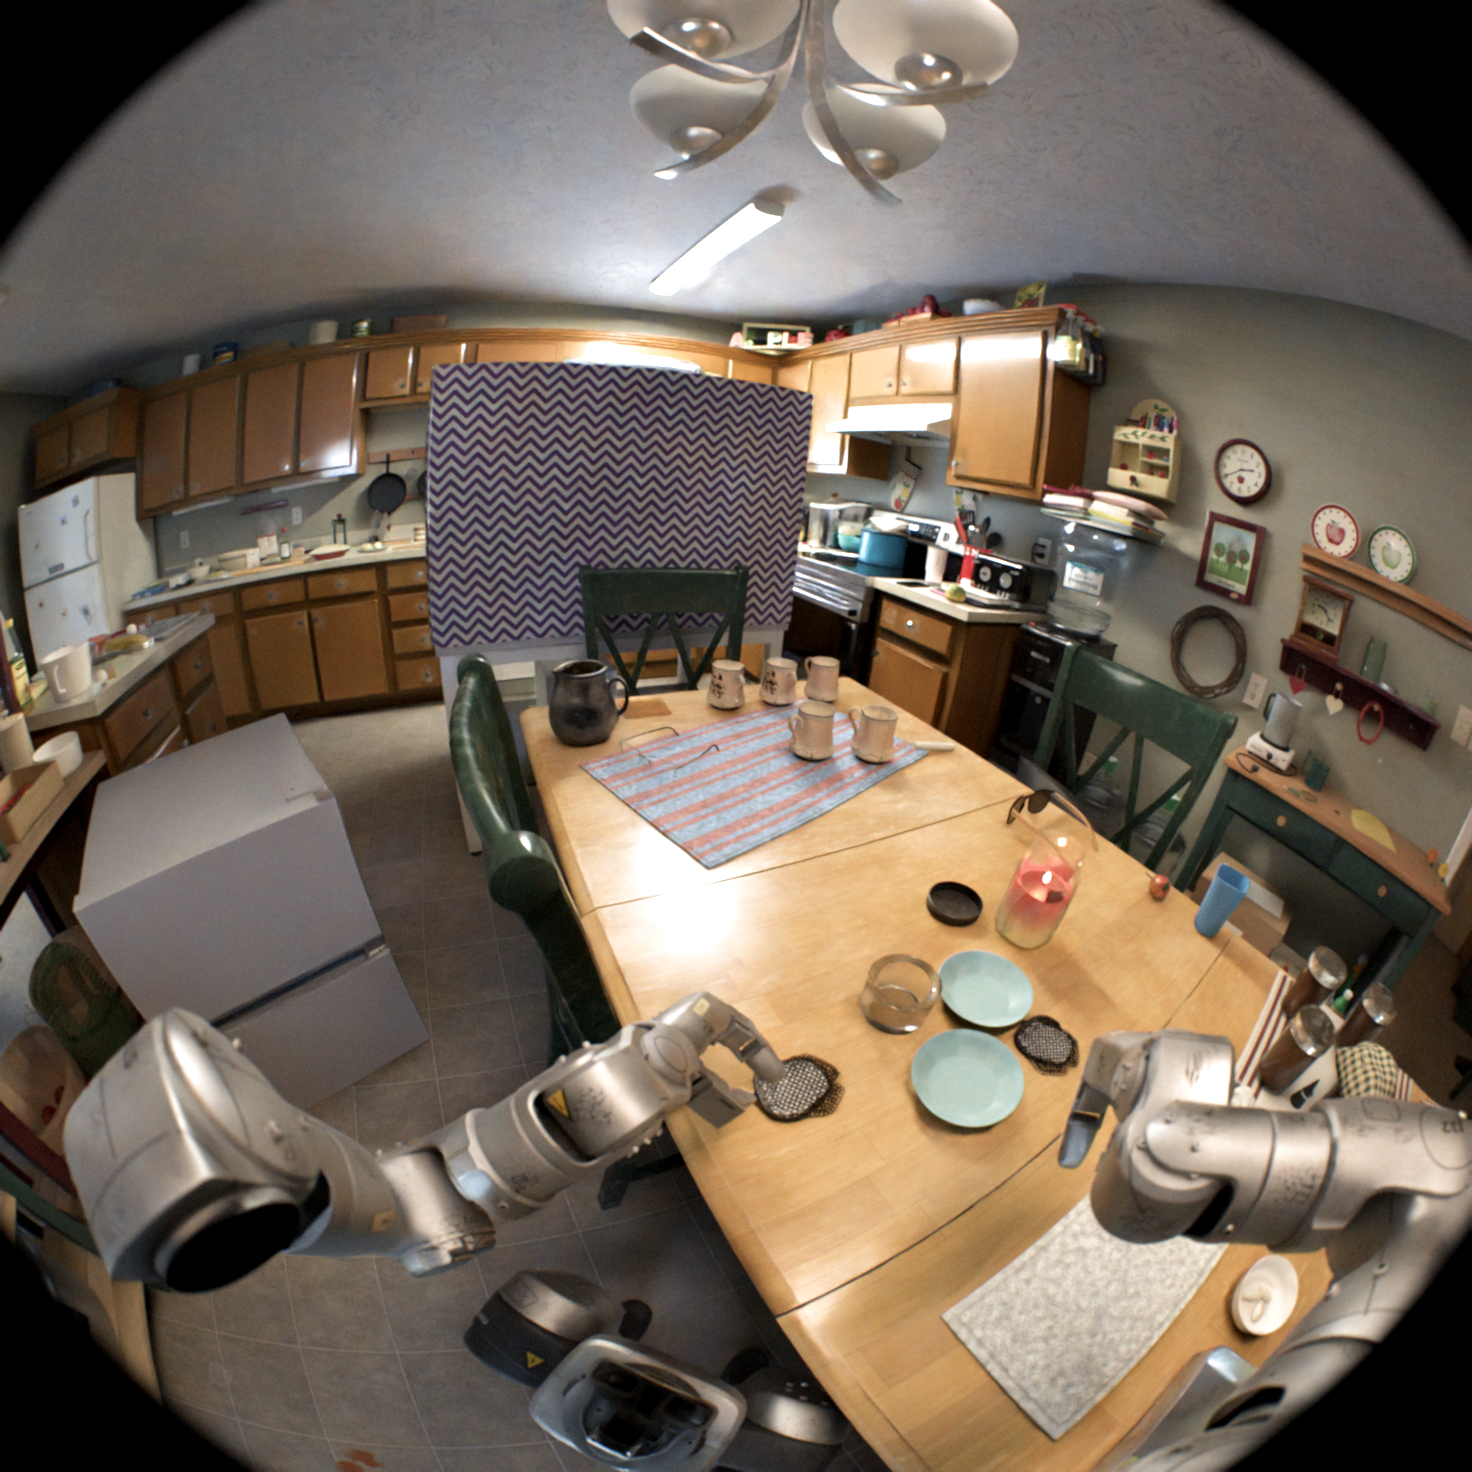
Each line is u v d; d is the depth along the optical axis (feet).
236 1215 0.180
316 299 5.716
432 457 4.076
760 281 7.686
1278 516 3.741
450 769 7.671
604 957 1.926
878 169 1.802
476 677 2.311
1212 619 4.860
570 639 5.472
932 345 6.695
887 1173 1.186
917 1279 0.867
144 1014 1.624
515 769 2.637
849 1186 1.154
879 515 9.740
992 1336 0.657
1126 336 4.739
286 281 4.568
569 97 2.349
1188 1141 0.367
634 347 9.128
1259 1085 1.158
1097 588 5.530
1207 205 1.965
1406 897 2.062
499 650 5.208
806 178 4.008
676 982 1.833
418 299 7.214
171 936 1.835
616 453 4.823
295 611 7.595
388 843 5.930
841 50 1.708
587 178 4.002
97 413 3.638
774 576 6.165
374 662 8.652
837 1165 1.218
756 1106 1.401
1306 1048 0.994
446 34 1.050
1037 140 2.273
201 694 4.205
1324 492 3.096
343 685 8.512
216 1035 0.329
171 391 4.972
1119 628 6.129
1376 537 2.604
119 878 1.601
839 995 1.823
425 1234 0.535
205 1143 0.193
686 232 5.737
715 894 2.284
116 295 2.041
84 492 3.873
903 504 9.402
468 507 4.436
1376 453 2.295
